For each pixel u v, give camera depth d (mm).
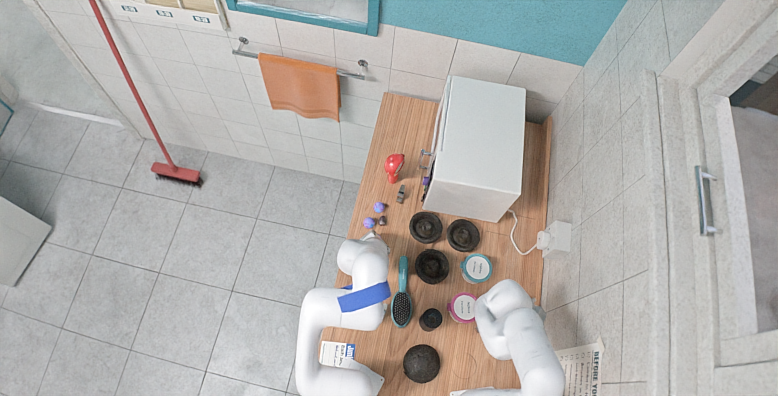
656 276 703
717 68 746
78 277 2162
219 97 1931
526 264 1378
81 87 2617
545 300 1246
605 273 934
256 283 2206
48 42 2751
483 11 1221
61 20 1620
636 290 798
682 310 670
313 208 2379
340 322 906
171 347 2061
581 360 946
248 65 1676
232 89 1852
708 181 728
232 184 2410
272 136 2160
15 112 2527
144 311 2119
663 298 689
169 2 1417
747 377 530
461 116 1290
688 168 772
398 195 1409
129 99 2111
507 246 1399
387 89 1635
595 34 1201
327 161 2282
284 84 1624
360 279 898
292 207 2376
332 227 2342
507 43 1309
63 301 2109
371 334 1272
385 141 1527
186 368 2029
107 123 2521
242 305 2160
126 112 2247
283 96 1699
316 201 2396
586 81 1277
